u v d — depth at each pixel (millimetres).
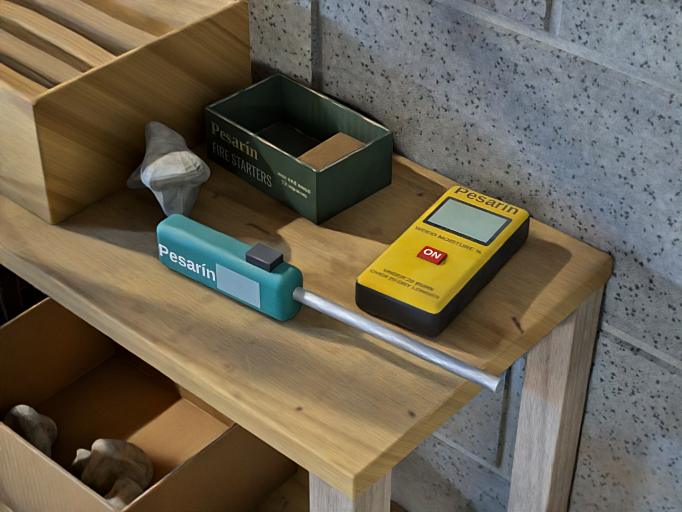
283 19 993
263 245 809
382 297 803
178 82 931
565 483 993
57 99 849
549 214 899
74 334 1290
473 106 900
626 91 805
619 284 884
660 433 924
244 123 971
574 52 823
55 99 847
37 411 1282
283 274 796
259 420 750
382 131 915
